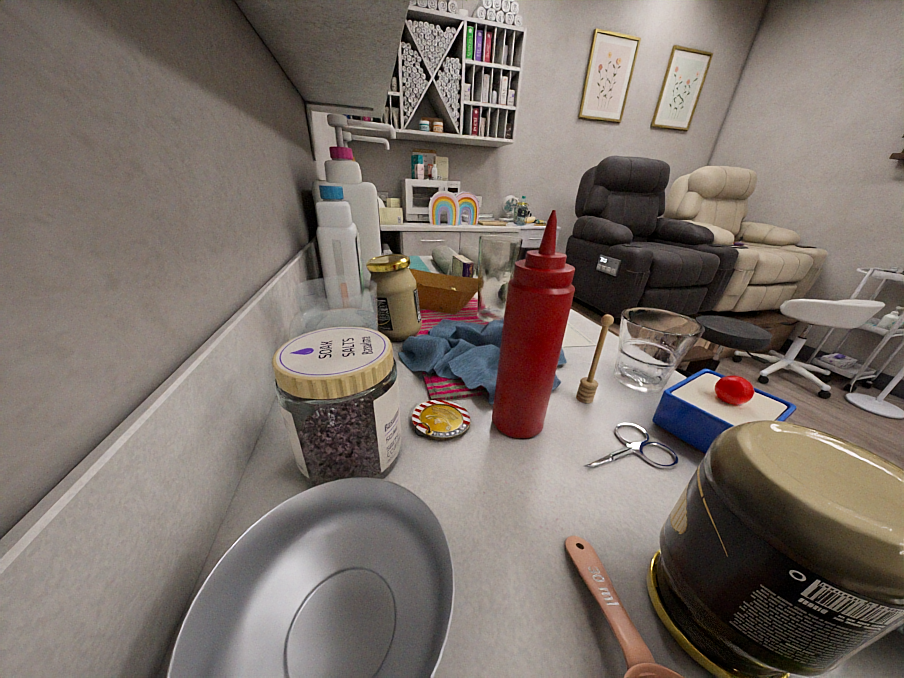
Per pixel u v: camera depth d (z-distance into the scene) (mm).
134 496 143
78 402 133
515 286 241
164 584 157
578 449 291
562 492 248
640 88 2518
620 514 233
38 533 104
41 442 118
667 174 2188
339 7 352
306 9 359
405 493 189
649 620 175
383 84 606
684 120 2727
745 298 2169
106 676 122
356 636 161
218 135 286
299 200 605
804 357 2438
